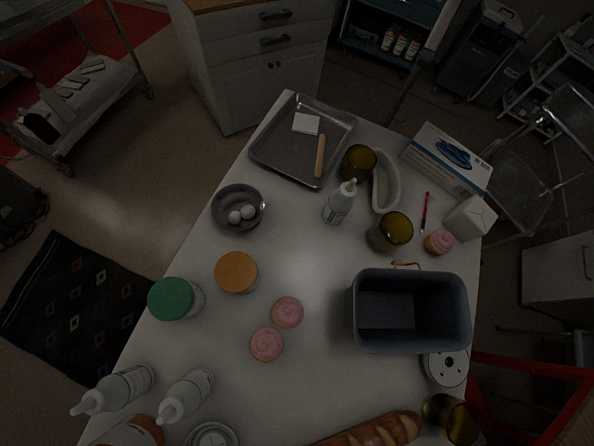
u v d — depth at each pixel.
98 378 0.911
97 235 1.152
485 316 1.359
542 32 1.648
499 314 1.379
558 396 1.232
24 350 0.876
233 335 0.421
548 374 0.665
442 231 0.529
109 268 1.099
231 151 1.489
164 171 1.358
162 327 0.403
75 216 1.163
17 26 0.704
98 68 1.299
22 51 1.537
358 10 1.871
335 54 2.077
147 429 0.309
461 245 0.579
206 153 1.453
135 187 1.290
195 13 0.813
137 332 0.391
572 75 1.724
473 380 1.060
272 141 0.597
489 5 1.424
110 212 1.210
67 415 0.829
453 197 0.634
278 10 0.993
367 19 1.828
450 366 0.430
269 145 0.591
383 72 2.094
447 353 0.432
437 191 0.631
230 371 0.397
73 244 1.103
